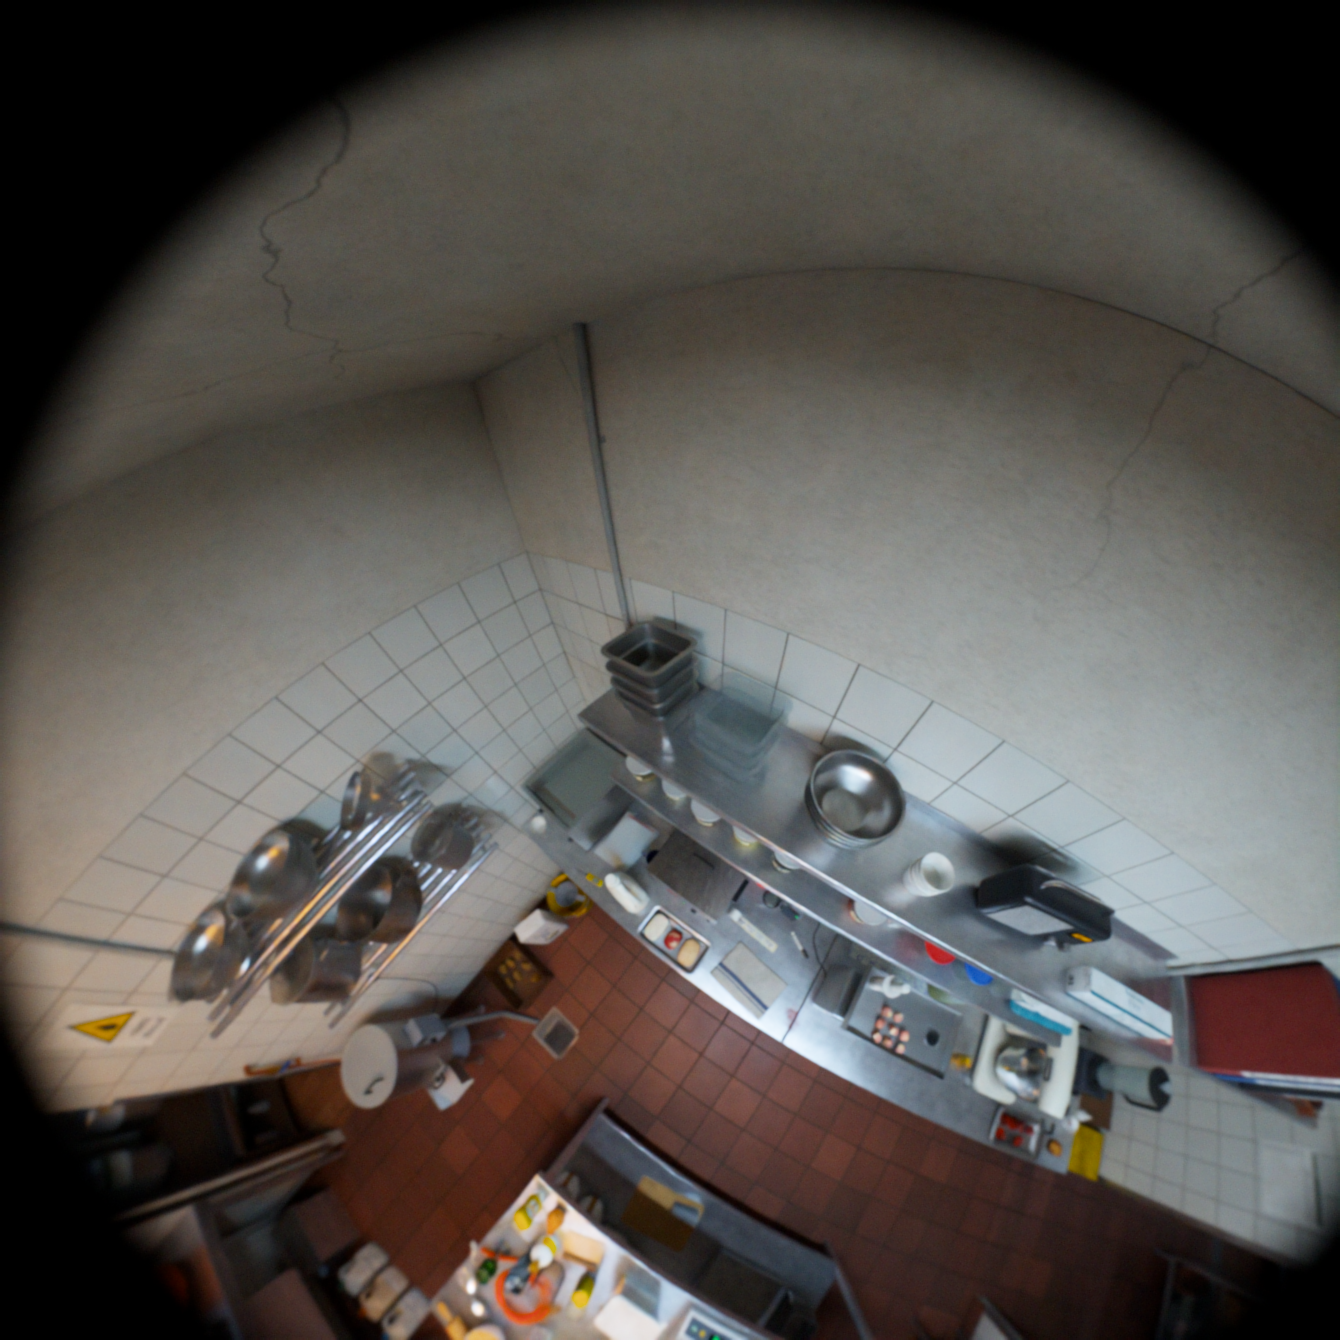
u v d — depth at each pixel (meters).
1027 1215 0.717
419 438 0.427
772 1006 1.070
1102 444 0.145
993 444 0.207
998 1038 0.896
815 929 1.267
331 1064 0.691
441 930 1.191
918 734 0.539
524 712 1.193
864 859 0.588
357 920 0.698
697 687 0.720
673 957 1.170
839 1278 0.591
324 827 0.606
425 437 0.436
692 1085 1.398
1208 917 0.288
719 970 1.146
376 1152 0.774
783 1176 1.074
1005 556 0.277
